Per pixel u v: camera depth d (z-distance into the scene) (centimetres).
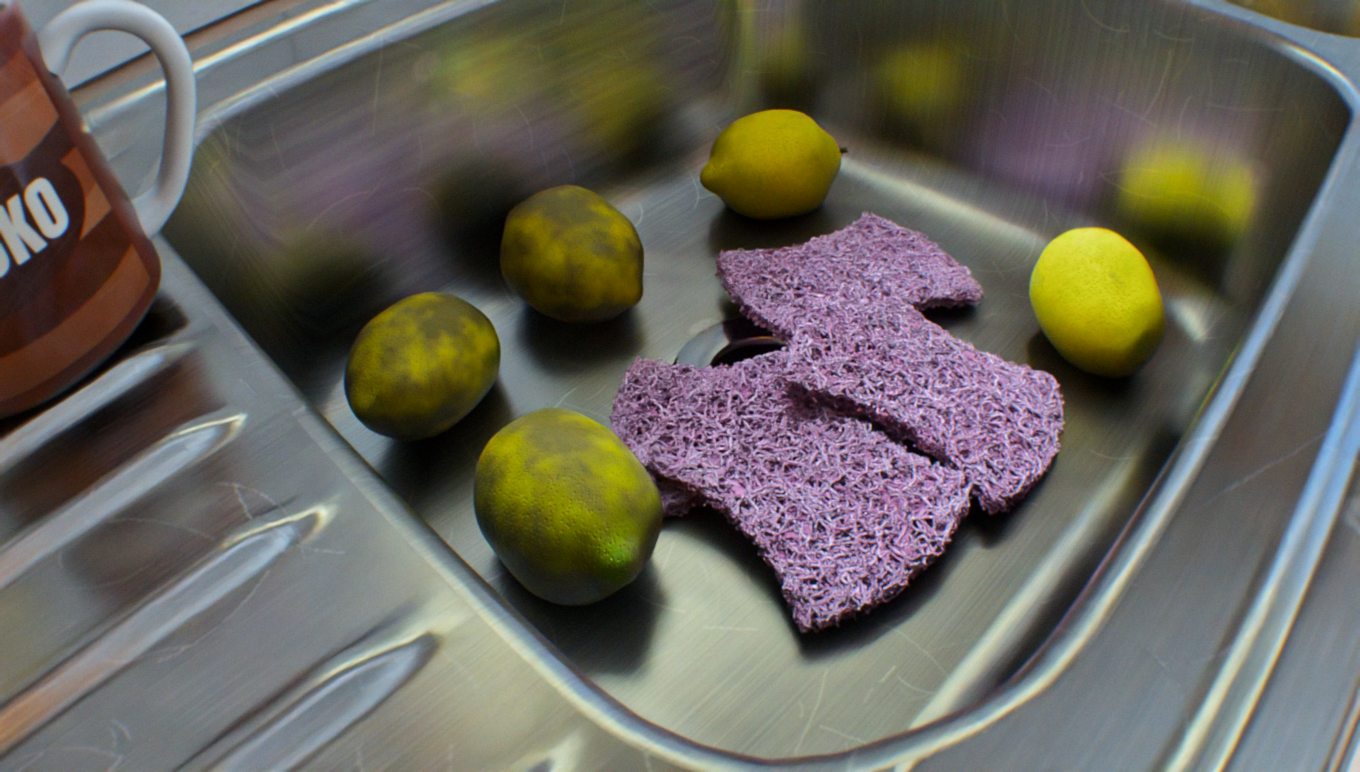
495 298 49.3
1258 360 19.5
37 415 21.4
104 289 21.8
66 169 20.3
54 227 20.0
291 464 20.4
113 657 16.1
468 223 47.7
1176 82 40.2
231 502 19.5
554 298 44.9
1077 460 38.3
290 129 38.2
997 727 13.7
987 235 51.1
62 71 20.5
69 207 20.5
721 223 53.9
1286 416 18.1
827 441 37.5
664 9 51.1
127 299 22.8
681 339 46.7
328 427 21.6
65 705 15.4
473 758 14.8
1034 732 13.6
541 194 45.5
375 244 44.0
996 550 35.2
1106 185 46.1
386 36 39.8
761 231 53.2
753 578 35.6
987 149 50.8
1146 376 41.8
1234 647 14.1
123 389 22.8
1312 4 64.5
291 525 18.7
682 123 56.1
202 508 19.4
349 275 43.6
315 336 43.5
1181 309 44.6
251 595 17.6
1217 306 43.0
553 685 15.9
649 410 41.6
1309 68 33.9
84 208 21.0
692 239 52.9
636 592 35.3
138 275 23.3
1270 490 16.6
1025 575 34.1
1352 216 23.9
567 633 34.0
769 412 39.1
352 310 44.6
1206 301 43.6
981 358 41.2
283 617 17.1
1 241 18.8
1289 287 21.5
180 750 14.8
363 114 40.6
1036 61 45.6
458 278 48.4
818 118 58.8
